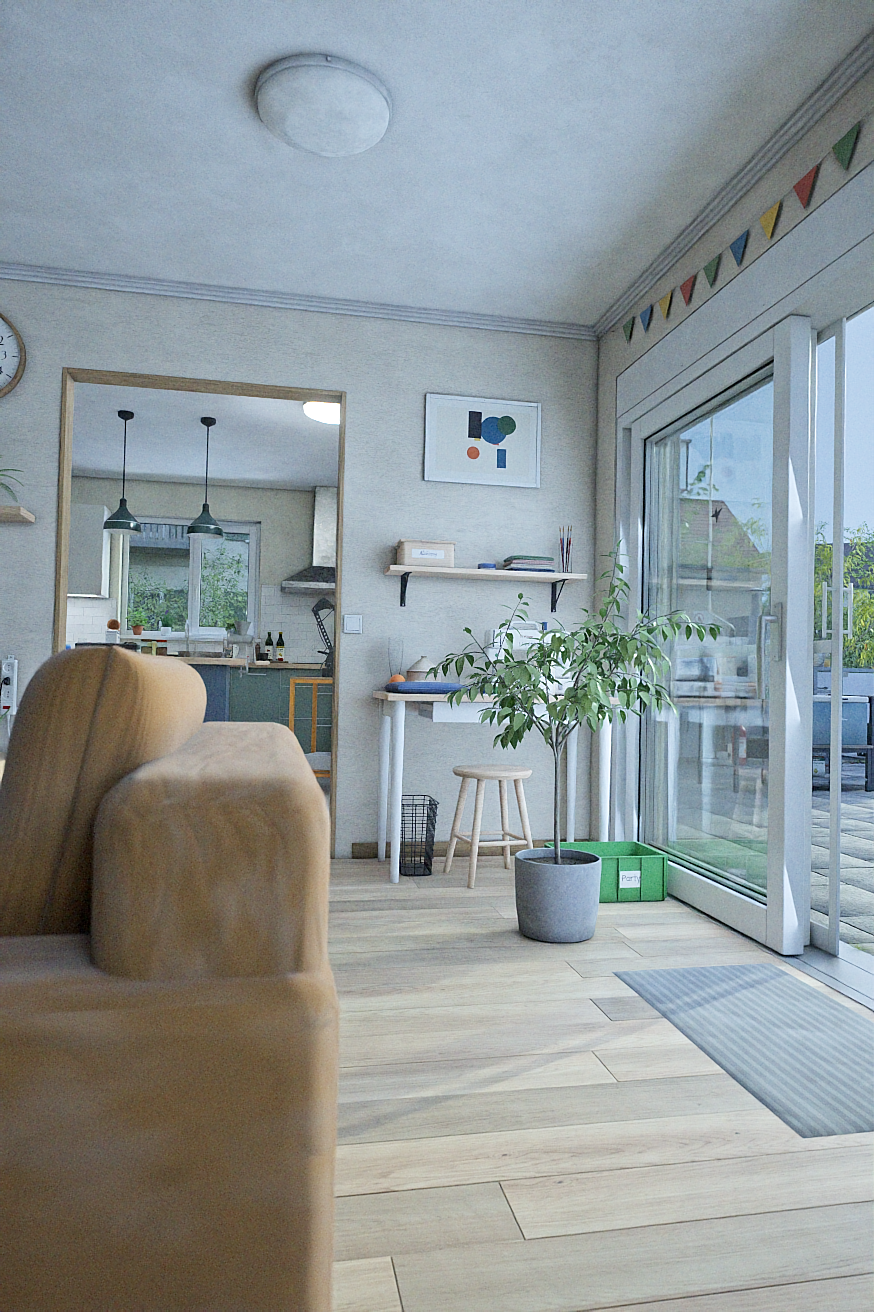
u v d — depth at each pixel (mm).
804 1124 1617
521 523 4101
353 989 2278
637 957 2593
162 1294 617
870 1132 1604
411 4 2185
